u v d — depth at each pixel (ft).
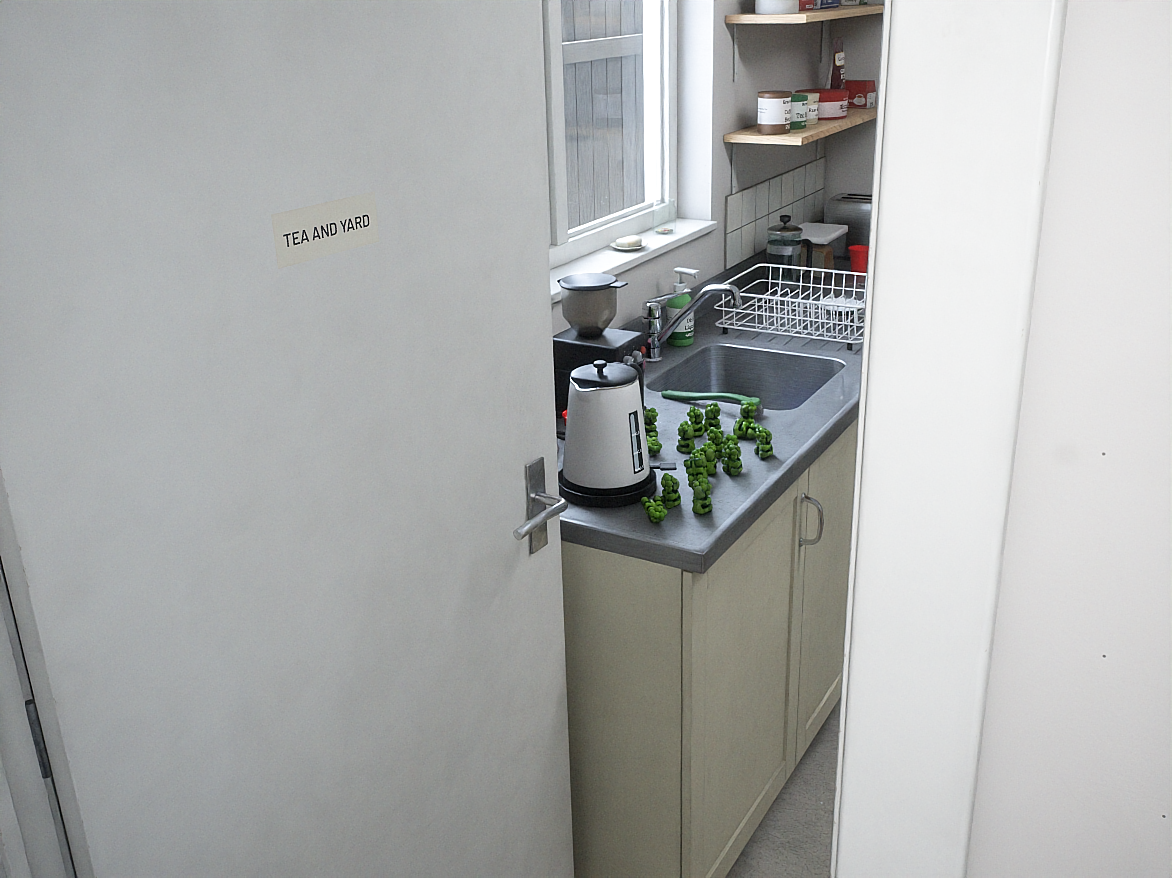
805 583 7.964
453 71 4.761
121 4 3.493
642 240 9.551
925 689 1.673
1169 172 1.338
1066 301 1.442
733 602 6.851
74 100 3.425
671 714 6.539
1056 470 1.519
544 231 5.488
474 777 5.850
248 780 4.535
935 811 1.733
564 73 17.494
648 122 10.060
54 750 3.866
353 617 4.869
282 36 4.011
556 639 6.263
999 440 1.497
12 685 3.767
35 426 3.514
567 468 6.717
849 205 11.859
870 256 1.549
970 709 1.647
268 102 4.013
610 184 19.263
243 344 4.117
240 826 4.545
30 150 3.342
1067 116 1.373
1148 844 1.627
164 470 3.935
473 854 5.973
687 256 9.952
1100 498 1.502
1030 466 1.534
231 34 3.836
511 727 6.051
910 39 1.389
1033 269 1.416
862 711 1.740
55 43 3.345
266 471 4.317
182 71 3.709
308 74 4.136
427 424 5.037
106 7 3.455
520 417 5.605
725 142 10.254
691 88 9.935
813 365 9.157
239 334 4.094
